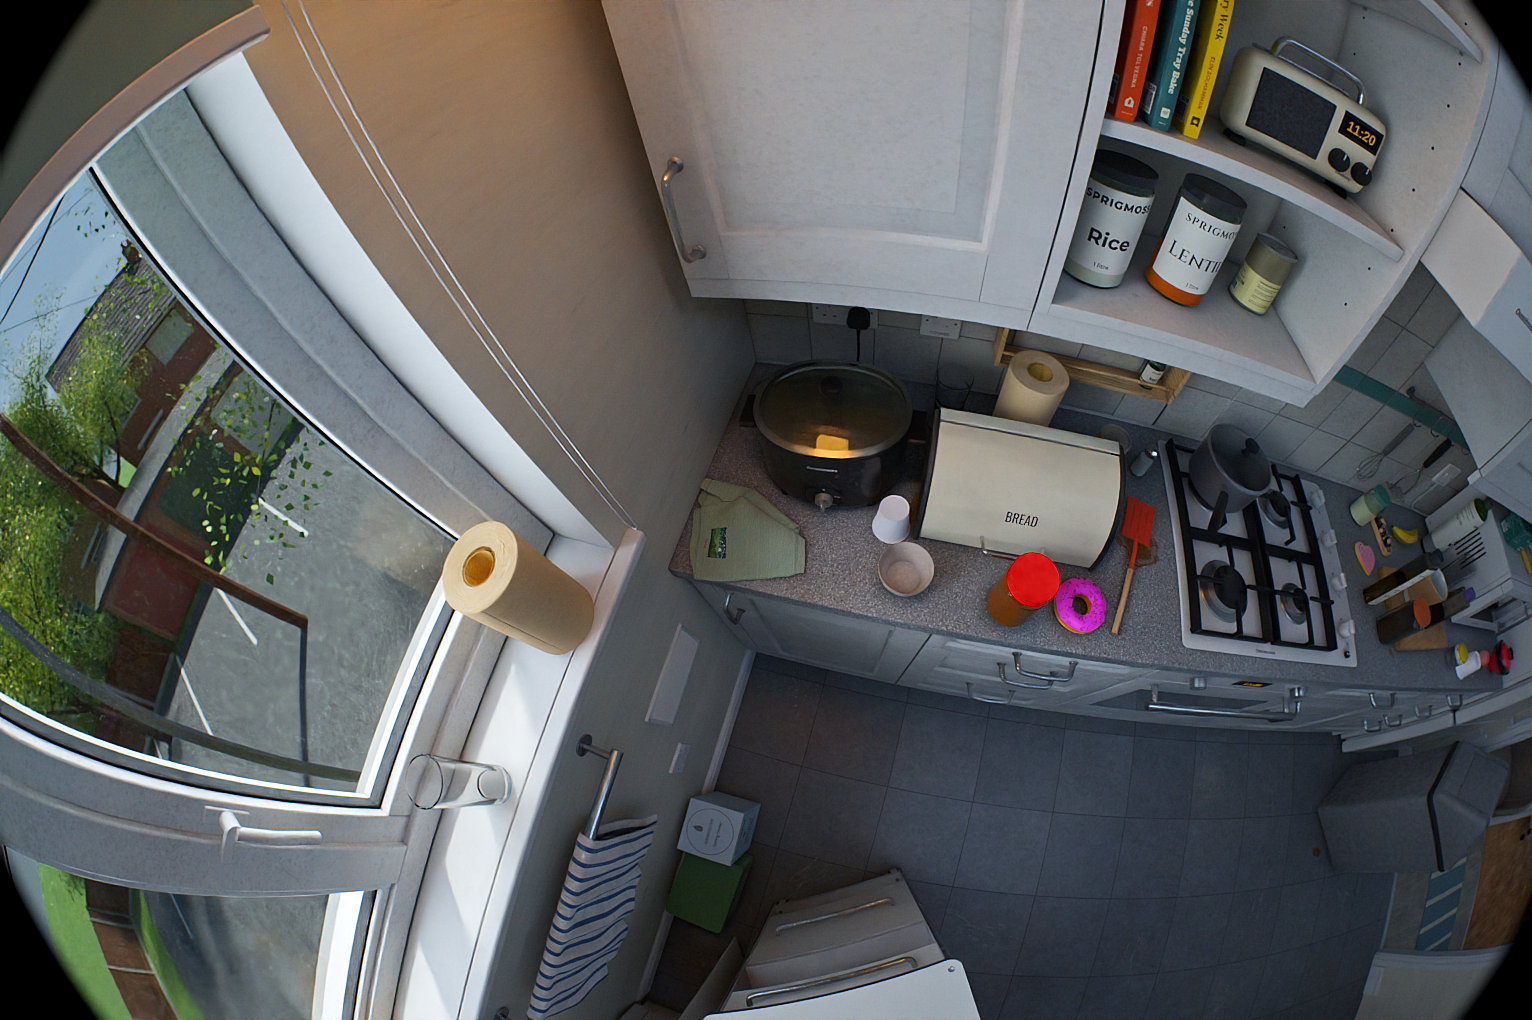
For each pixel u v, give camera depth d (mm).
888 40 295
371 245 253
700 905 1097
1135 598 742
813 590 846
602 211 510
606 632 660
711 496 971
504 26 267
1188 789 1160
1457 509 471
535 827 514
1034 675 805
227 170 160
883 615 805
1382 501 595
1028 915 1077
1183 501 784
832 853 1300
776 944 826
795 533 892
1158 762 1243
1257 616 659
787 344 1097
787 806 1401
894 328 965
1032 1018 861
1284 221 401
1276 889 821
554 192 424
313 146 173
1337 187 242
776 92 367
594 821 607
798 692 1603
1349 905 603
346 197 217
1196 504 806
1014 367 798
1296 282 401
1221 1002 648
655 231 632
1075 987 889
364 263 260
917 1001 481
